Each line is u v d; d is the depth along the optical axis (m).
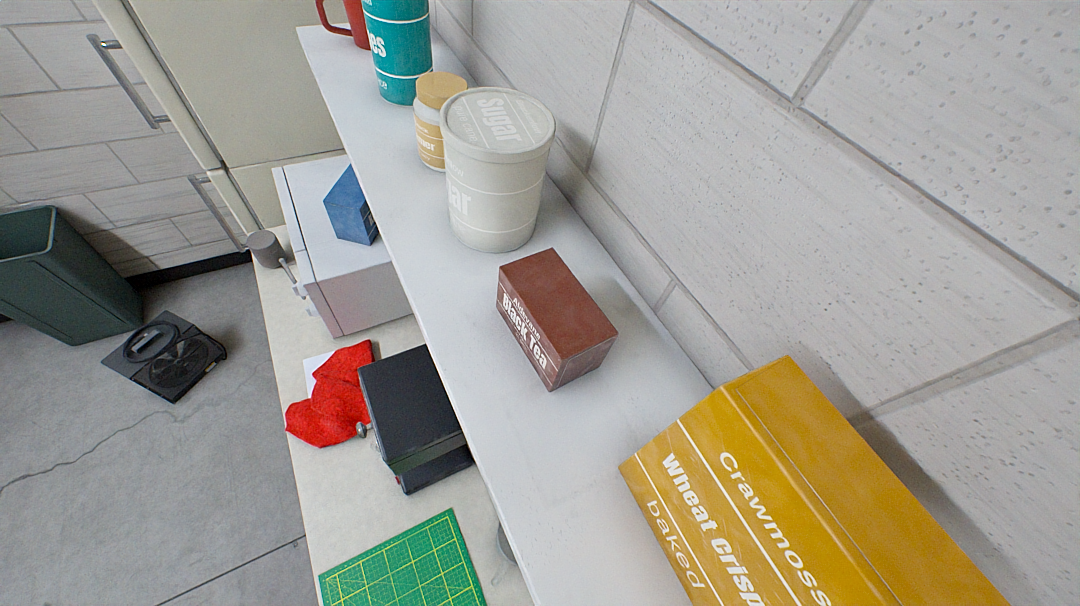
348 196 0.950
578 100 0.522
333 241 1.030
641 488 0.368
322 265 0.985
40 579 1.501
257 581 1.560
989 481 0.266
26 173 1.616
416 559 0.895
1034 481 0.247
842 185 0.286
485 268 0.531
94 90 1.515
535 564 0.352
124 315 1.971
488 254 0.545
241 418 1.885
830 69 0.270
